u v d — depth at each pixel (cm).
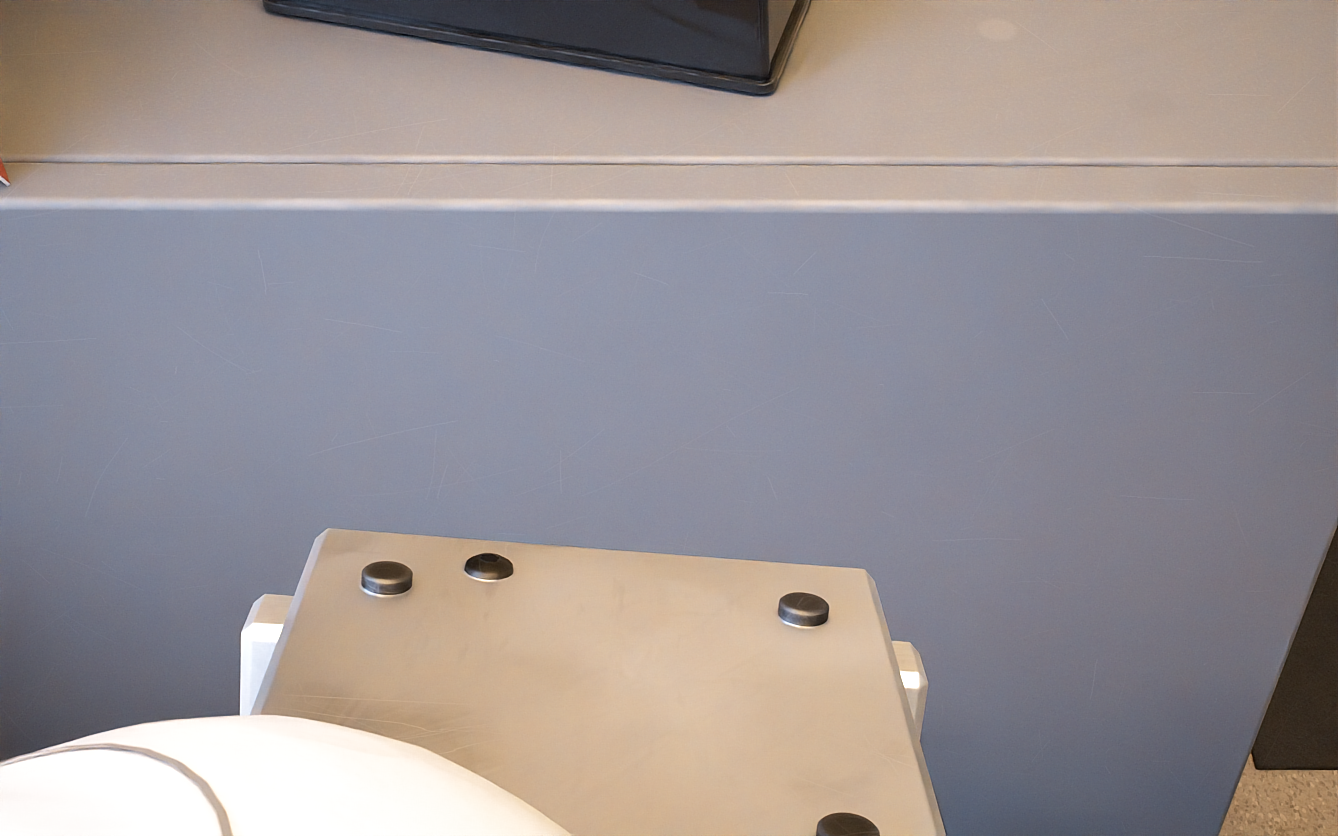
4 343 58.2
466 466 61.9
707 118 57.2
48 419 60.5
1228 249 55.4
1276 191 54.8
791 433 60.8
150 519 63.8
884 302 56.9
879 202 54.5
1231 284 56.3
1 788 8.8
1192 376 59.0
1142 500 62.9
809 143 56.3
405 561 23.5
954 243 55.3
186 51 59.6
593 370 58.9
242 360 58.7
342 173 55.3
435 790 8.8
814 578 24.1
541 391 59.5
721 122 57.0
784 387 59.4
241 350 58.4
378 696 20.3
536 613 22.5
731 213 54.6
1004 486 62.5
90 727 71.9
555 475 62.2
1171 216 54.6
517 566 23.7
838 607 23.3
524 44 59.0
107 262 56.0
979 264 55.8
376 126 56.9
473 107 57.5
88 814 8.3
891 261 55.8
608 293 56.7
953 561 65.1
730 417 60.3
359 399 59.8
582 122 57.0
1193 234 55.0
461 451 61.4
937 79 58.5
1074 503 63.0
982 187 54.9
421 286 56.5
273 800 8.3
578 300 56.9
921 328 57.6
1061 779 74.0
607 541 64.4
